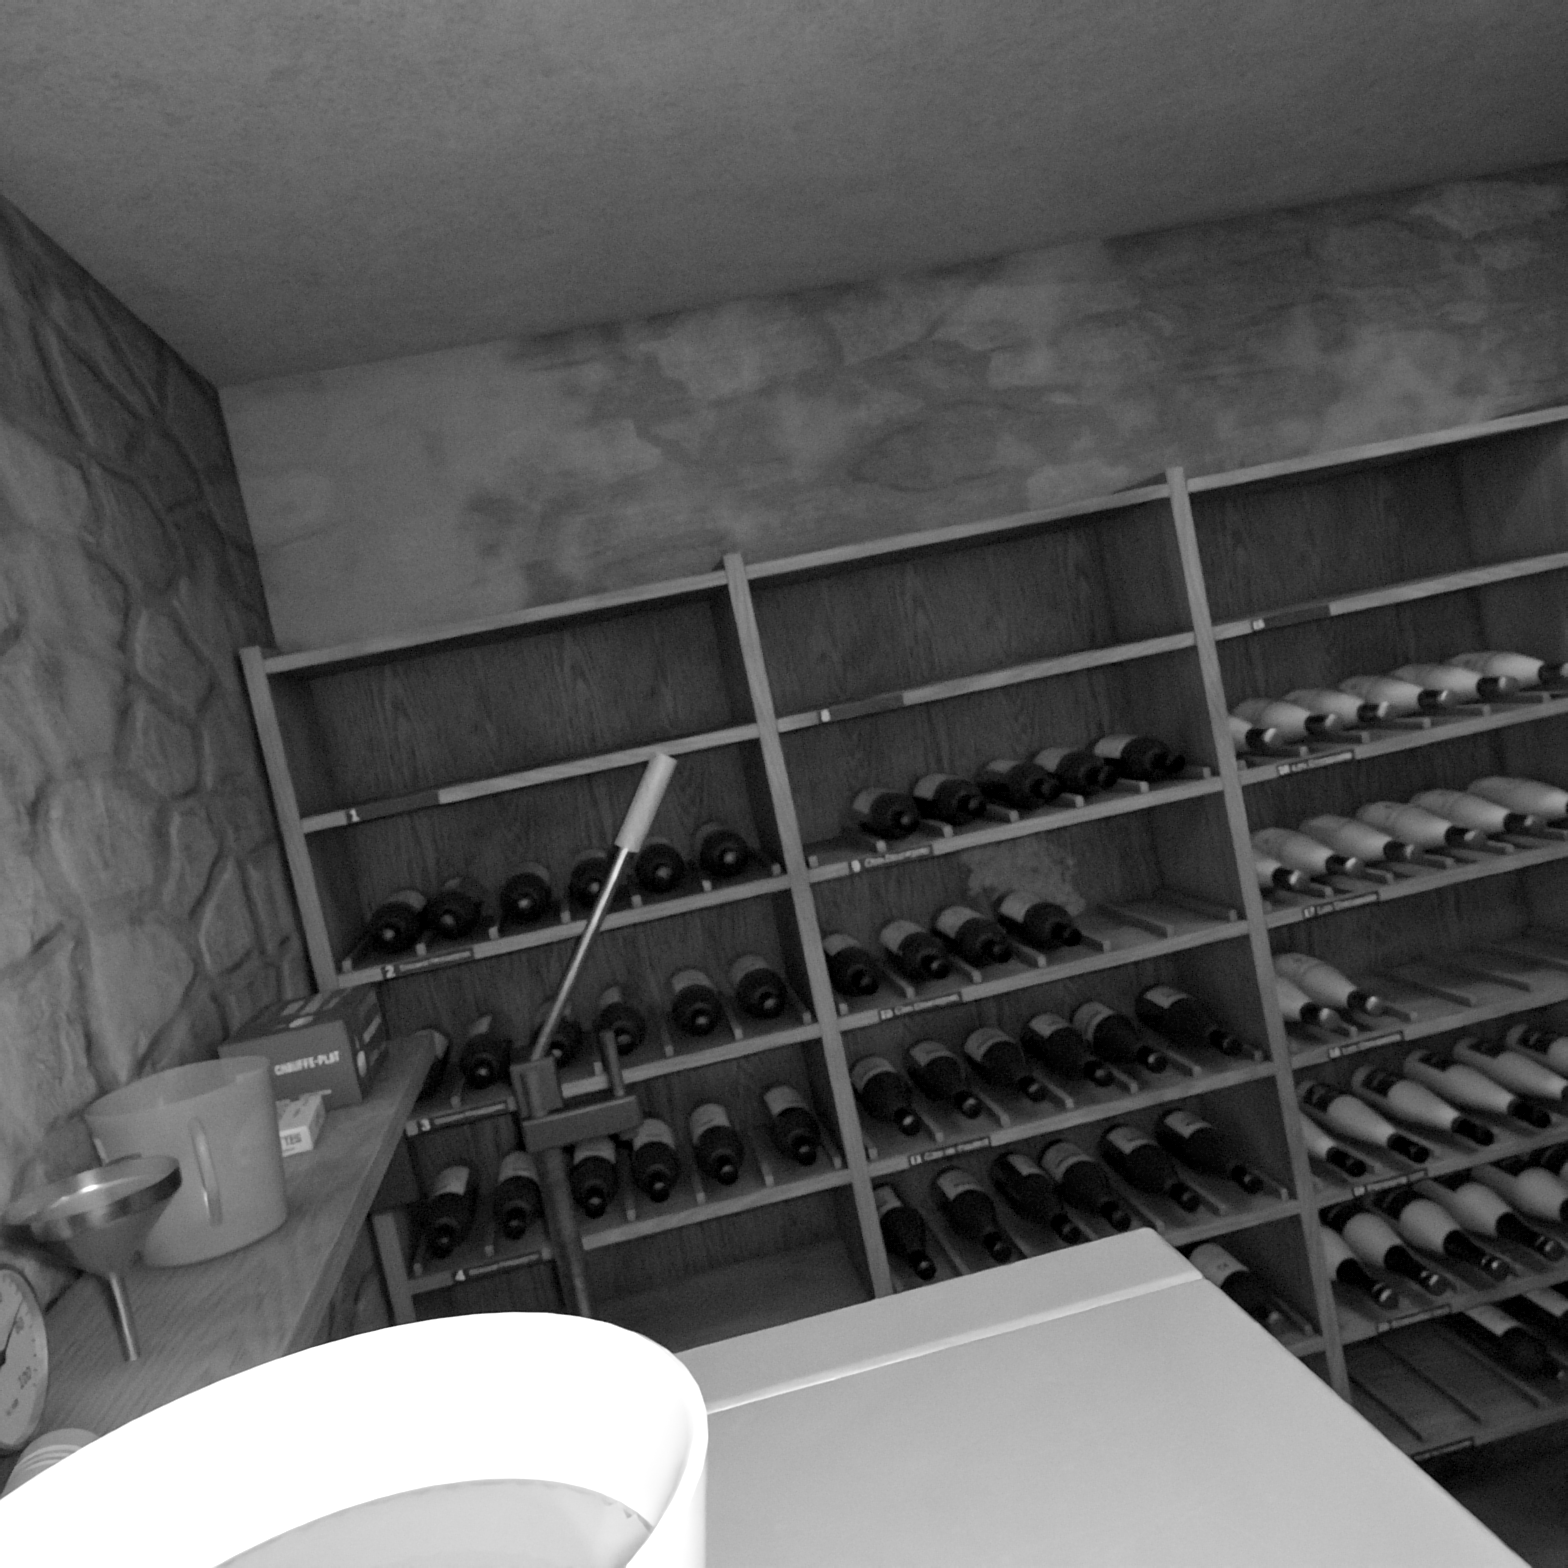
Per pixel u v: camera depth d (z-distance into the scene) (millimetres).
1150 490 2111
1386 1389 2433
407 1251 2054
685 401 2333
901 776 2403
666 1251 2383
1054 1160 2376
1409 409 2516
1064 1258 475
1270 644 2487
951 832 2108
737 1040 2075
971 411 2402
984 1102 2225
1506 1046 2566
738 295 2306
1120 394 2438
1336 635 2503
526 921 2101
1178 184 2191
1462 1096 2381
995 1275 473
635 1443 309
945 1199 2324
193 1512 322
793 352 2354
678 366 2328
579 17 1281
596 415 2313
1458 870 2212
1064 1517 339
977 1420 388
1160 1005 2361
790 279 2275
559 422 2305
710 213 1881
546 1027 1536
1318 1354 2248
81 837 1236
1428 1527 310
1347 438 2502
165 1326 899
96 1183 896
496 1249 2065
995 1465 366
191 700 1685
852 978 2134
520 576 2308
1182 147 2013
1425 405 2520
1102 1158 2443
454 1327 340
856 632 2380
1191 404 2457
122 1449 316
